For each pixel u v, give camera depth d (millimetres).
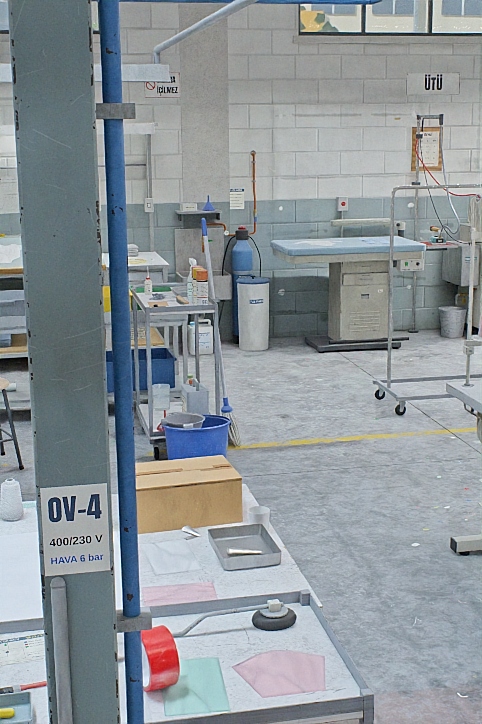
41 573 1122
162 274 8000
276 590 2437
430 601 4091
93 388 1089
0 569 2566
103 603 1142
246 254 8738
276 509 5084
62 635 1123
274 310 9103
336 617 3968
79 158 1036
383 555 4530
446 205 9221
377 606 4054
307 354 8479
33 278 1052
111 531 1127
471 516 4966
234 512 2842
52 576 1124
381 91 8881
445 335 9098
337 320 8597
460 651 3703
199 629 2200
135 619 1182
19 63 1005
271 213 8912
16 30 998
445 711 3328
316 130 8839
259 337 8607
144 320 6574
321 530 4816
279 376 7753
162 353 7062
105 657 1157
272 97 8704
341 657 2075
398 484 5415
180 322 6631
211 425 5776
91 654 1152
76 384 1084
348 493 5292
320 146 8875
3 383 5650
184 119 8590
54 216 1043
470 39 8923
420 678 3526
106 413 1098
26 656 2091
